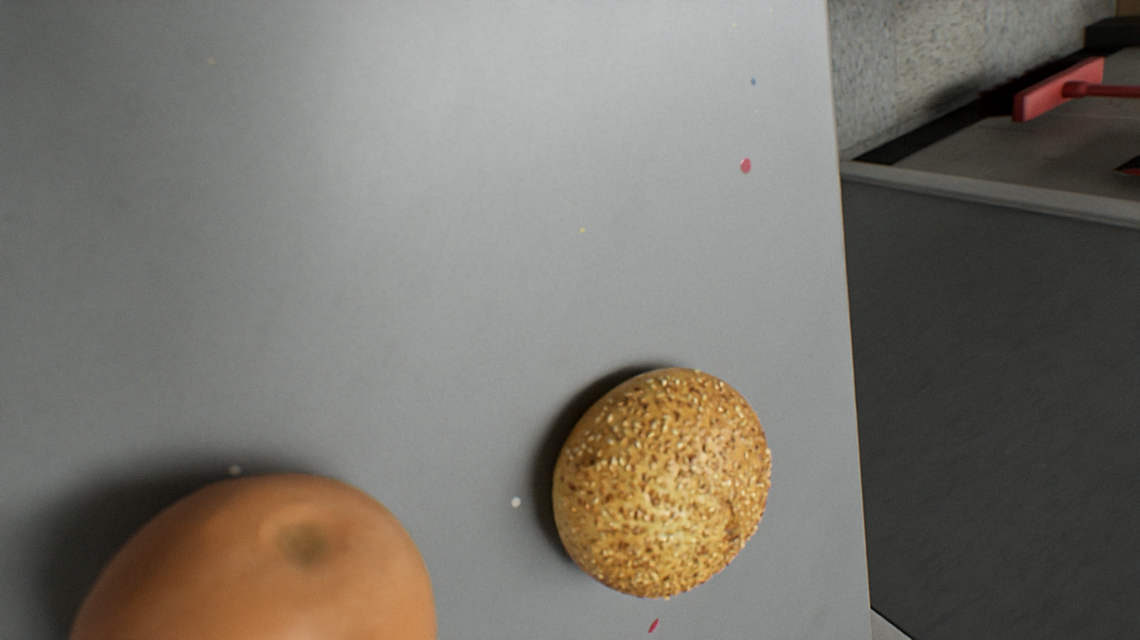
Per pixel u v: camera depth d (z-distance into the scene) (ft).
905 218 4.100
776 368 0.826
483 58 0.552
